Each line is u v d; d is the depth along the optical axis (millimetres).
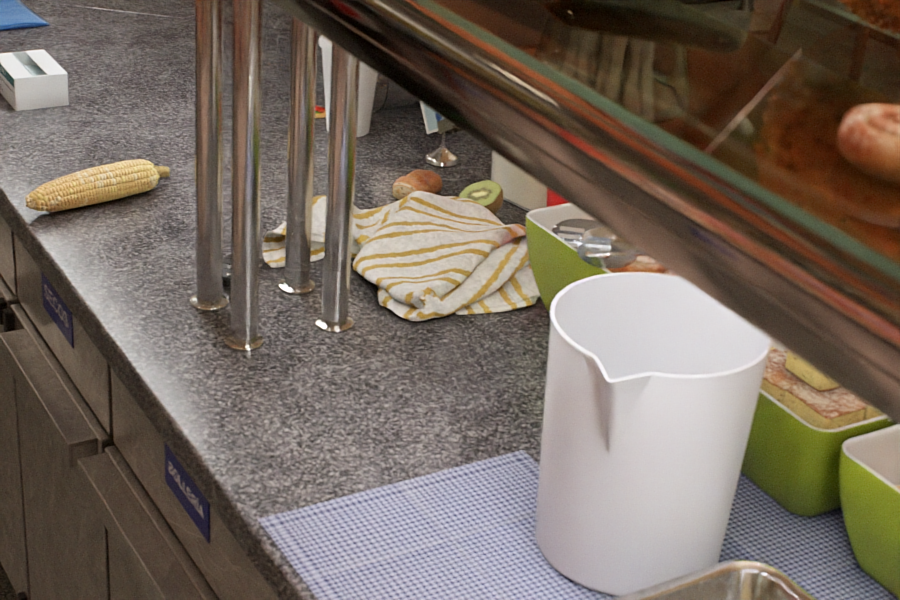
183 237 1891
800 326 808
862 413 1467
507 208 2042
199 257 1701
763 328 834
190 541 1636
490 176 2138
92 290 1749
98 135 2171
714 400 1215
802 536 1412
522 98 1008
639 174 910
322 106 2341
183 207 1971
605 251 1609
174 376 1591
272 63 2504
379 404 1570
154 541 1675
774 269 818
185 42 2569
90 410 1900
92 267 1801
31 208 1904
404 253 1823
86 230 1890
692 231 874
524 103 1006
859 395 778
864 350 769
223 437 1494
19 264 2091
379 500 1414
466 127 1075
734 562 1258
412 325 1728
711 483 1264
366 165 2142
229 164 2110
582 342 1365
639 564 1289
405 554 1345
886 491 1284
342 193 1627
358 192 2055
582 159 957
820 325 794
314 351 1659
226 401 1554
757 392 1262
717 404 1219
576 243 1791
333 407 1558
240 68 1506
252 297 1627
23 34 2547
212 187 1659
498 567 1337
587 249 1602
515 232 1893
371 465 1468
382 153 2186
